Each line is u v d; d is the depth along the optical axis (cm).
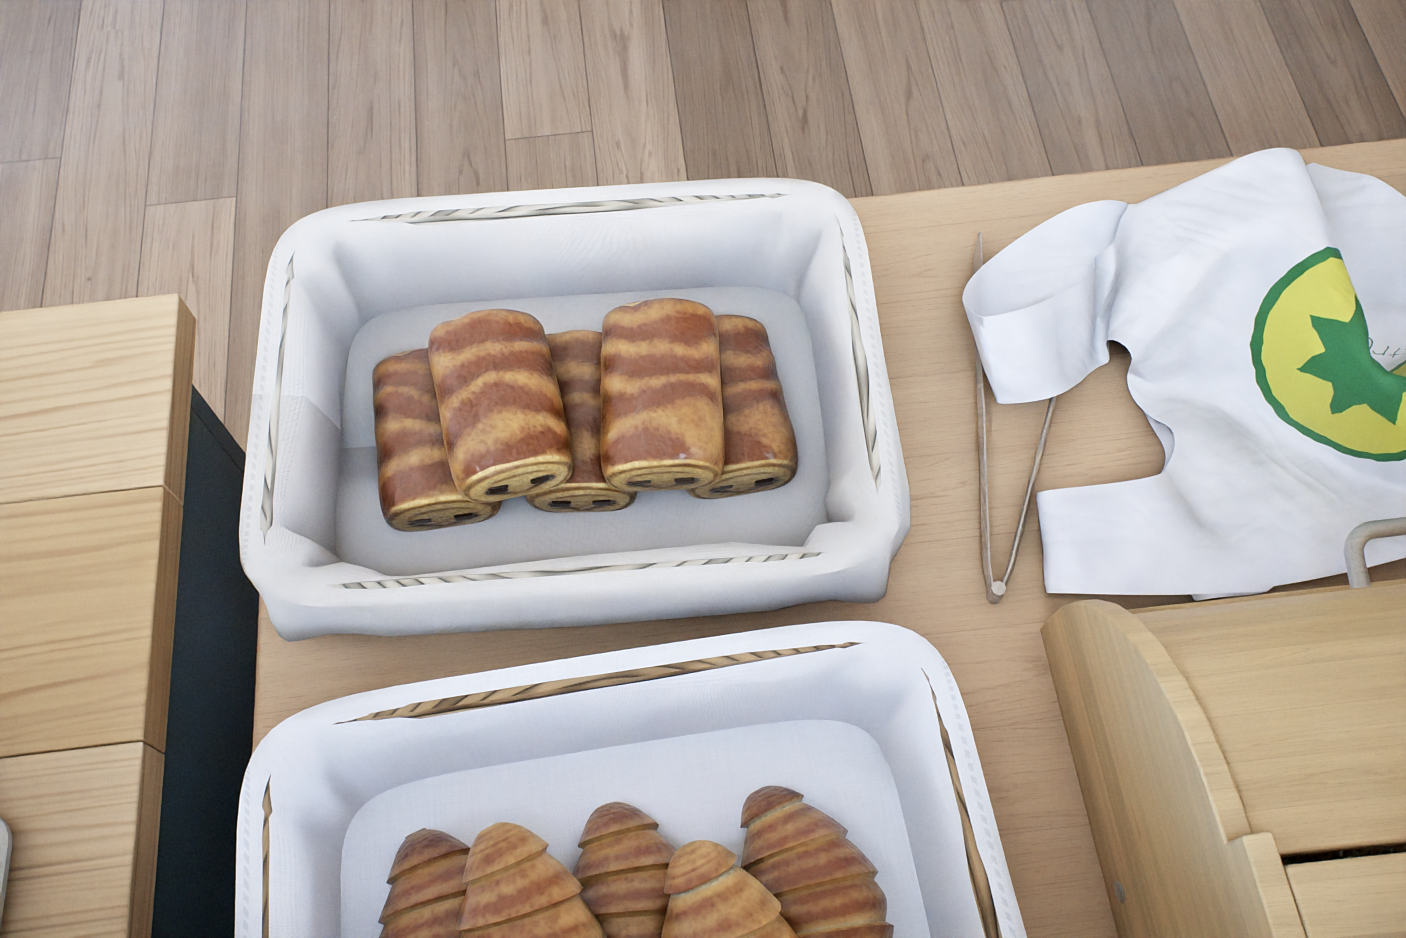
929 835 60.4
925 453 73.8
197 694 75.2
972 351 76.8
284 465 66.5
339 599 62.6
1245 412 73.9
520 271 76.2
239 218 187.1
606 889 59.0
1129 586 67.8
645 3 204.5
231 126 194.9
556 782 65.1
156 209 188.1
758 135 191.9
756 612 69.7
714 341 69.2
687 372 67.4
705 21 202.4
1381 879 46.0
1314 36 197.9
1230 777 49.6
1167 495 68.6
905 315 78.1
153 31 204.1
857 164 189.0
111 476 69.9
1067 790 65.1
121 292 181.7
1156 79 194.8
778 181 73.5
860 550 63.0
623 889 58.8
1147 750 55.1
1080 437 74.1
